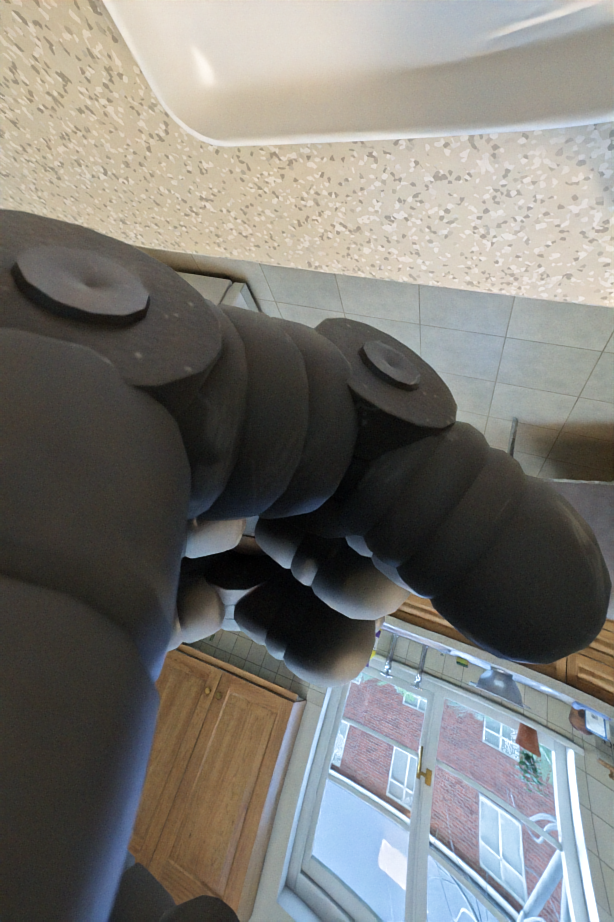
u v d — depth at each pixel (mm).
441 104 151
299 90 168
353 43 153
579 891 2649
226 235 262
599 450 2129
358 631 66
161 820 2602
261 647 3160
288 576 69
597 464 2241
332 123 164
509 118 142
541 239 199
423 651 2872
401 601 59
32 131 246
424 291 1616
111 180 255
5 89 231
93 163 249
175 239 280
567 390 1830
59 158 255
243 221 248
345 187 208
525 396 1955
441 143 178
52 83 217
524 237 200
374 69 155
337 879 2788
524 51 139
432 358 1938
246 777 2595
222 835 2527
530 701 2787
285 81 168
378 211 213
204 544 59
